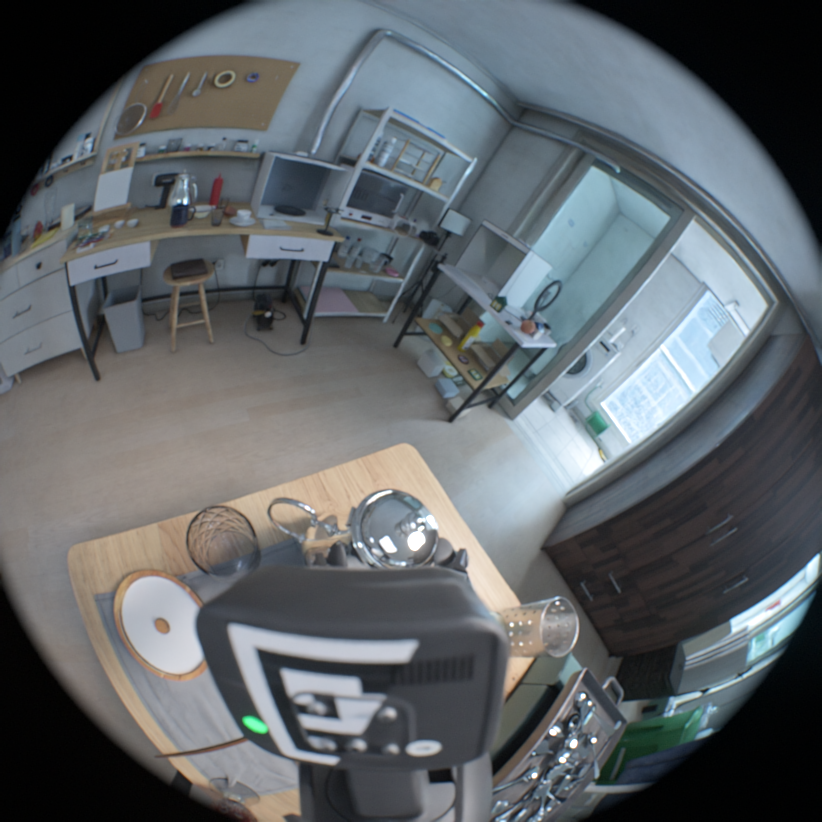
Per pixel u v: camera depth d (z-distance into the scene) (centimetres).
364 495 44.1
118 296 79.4
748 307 82.4
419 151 131.5
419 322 185.5
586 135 92.5
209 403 109.3
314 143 93.2
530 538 147.8
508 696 27.8
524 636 28.5
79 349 72.8
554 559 141.4
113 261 48.7
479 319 196.9
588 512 139.8
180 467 85.7
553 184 133.9
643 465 127.5
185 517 27.7
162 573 20.0
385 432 150.4
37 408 41.0
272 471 107.2
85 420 63.9
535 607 31.6
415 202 169.4
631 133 58.0
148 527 23.5
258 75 39.0
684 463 82.8
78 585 10.4
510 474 176.0
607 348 213.0
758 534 39.0
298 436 123.9
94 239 36.2
